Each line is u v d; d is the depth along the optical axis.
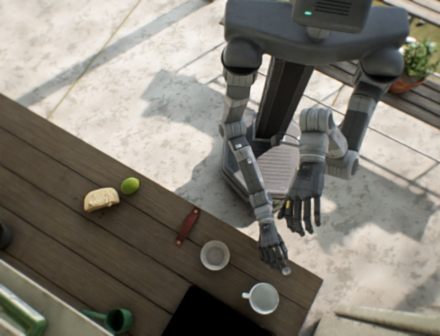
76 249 1.346
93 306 1.286
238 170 2.071
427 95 1.973
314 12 0.903
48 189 1.415
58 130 1.490
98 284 1.308
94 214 1.384
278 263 1.248
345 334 1.548
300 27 1.076
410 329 1.125
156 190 1.411
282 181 2.050
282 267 1.322
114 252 1.342
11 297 0.851
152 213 1.384
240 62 1.091
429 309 1.186
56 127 1.494
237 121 1.411
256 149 2.108
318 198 0.826
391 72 1.087
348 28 0.908
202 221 1.374
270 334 1.149
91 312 1.254
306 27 1.074
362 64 1.119
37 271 1.323
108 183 1.421
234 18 1.087
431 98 1.967
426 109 1.950
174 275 1.316
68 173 1.434
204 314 1.247
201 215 1.381
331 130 0.895
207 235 1.358
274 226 1.302
